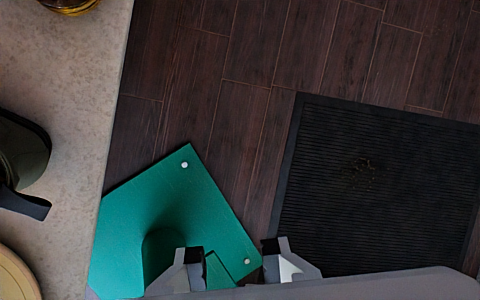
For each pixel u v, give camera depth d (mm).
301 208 1488
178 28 1282
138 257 1371
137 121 1304
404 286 172
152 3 1250
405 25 1457
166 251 1203
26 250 572
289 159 1444
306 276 195
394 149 1530
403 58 1479
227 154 1393
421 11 1462
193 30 1293
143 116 1305
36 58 531
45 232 574
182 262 217
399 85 1495
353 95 1460
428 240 1642
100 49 547
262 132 1408
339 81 1438
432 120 1550
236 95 1363
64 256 586
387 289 171
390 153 1532
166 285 202
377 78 1470
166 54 1287
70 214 577
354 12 1405
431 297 165
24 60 528
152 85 1294
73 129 557
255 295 176
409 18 1456
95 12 537
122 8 544
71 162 565
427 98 1532
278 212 1471
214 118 1362
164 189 1349
